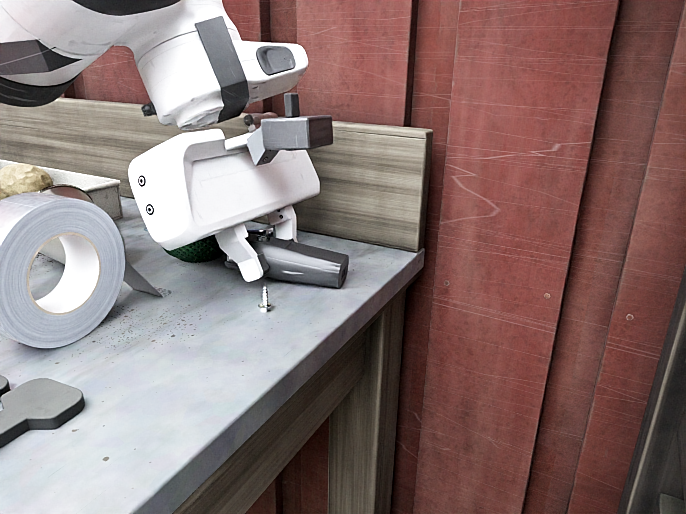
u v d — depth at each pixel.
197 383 0.317
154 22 0.389
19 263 0.313
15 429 0.268
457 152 0.506
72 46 0.361
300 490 0.795
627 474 0.528
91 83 0.704
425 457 0.641
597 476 0.544
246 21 0.566
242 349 0.354
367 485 0.587
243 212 0.418
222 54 0.403
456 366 0.581
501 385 0.563
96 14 0.338
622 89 0.444
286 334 0.374
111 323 0.384
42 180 0.613
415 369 0.630
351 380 0.510
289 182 0.485
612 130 0.457
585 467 0.547
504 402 0.567
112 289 0.381
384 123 0.531
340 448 0.589
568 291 0.517
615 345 0.494
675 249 0.446
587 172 0.474
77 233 0.346
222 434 0.280
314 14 0.529
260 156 0.425
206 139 0.389
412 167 0.503
